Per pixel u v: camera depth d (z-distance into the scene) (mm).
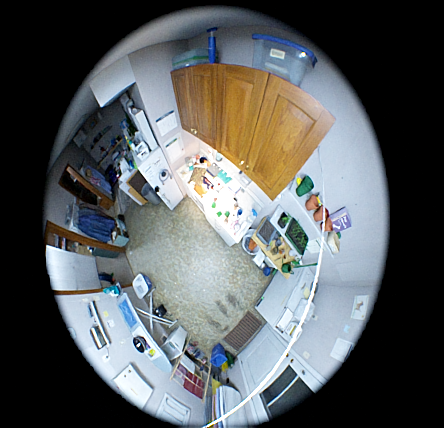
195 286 1793
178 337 1182
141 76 343
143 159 1072
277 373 463
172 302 1661
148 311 1406
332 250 451
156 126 866
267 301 1418
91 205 1049
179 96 694
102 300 635
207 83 444
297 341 660
